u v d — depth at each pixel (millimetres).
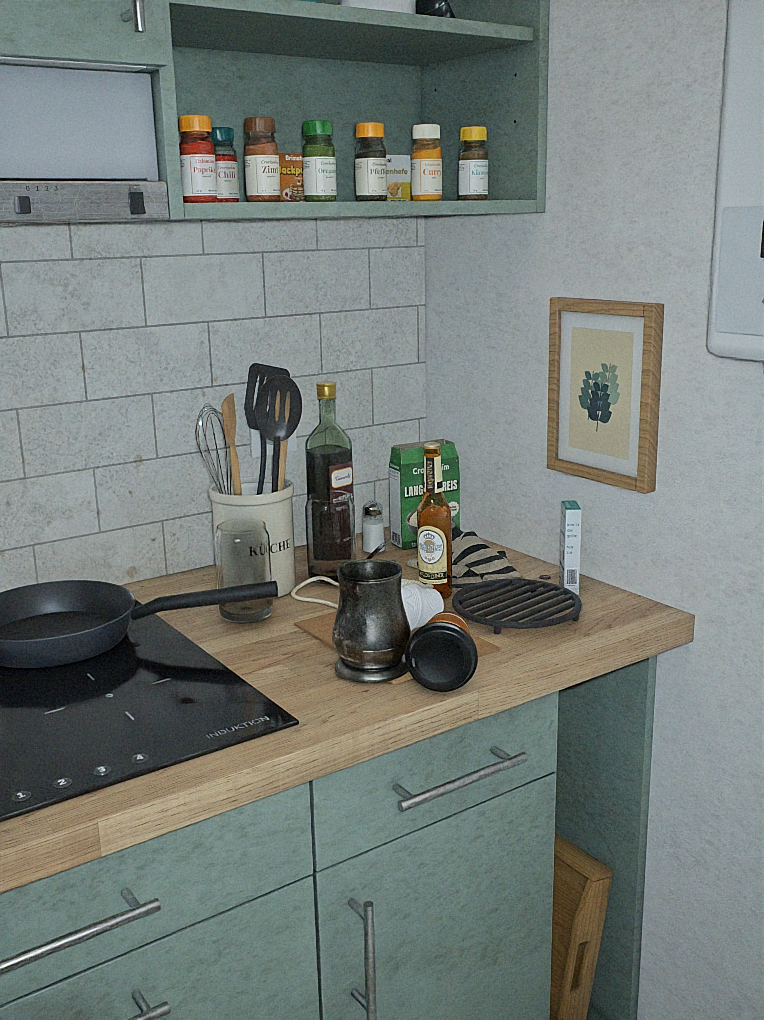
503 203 1471
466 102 1594
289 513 1508
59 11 1053
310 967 1202
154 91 1172
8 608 1415
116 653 1316
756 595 1333
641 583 1496
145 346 1526
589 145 1435
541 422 1613
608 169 1414
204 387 1594
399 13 1324
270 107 1537
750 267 1140
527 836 1376
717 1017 1520
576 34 1420
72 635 1260
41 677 1250
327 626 1396
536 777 1361
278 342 1651
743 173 1129
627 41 1351
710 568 1387
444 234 1730
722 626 1387
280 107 1546
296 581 1585
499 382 1679
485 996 1397
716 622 1395
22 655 1259
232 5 1197
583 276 1487
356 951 1240
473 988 1379
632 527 1492
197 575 1622
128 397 1527
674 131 1315
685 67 1285
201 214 1217
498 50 1517
